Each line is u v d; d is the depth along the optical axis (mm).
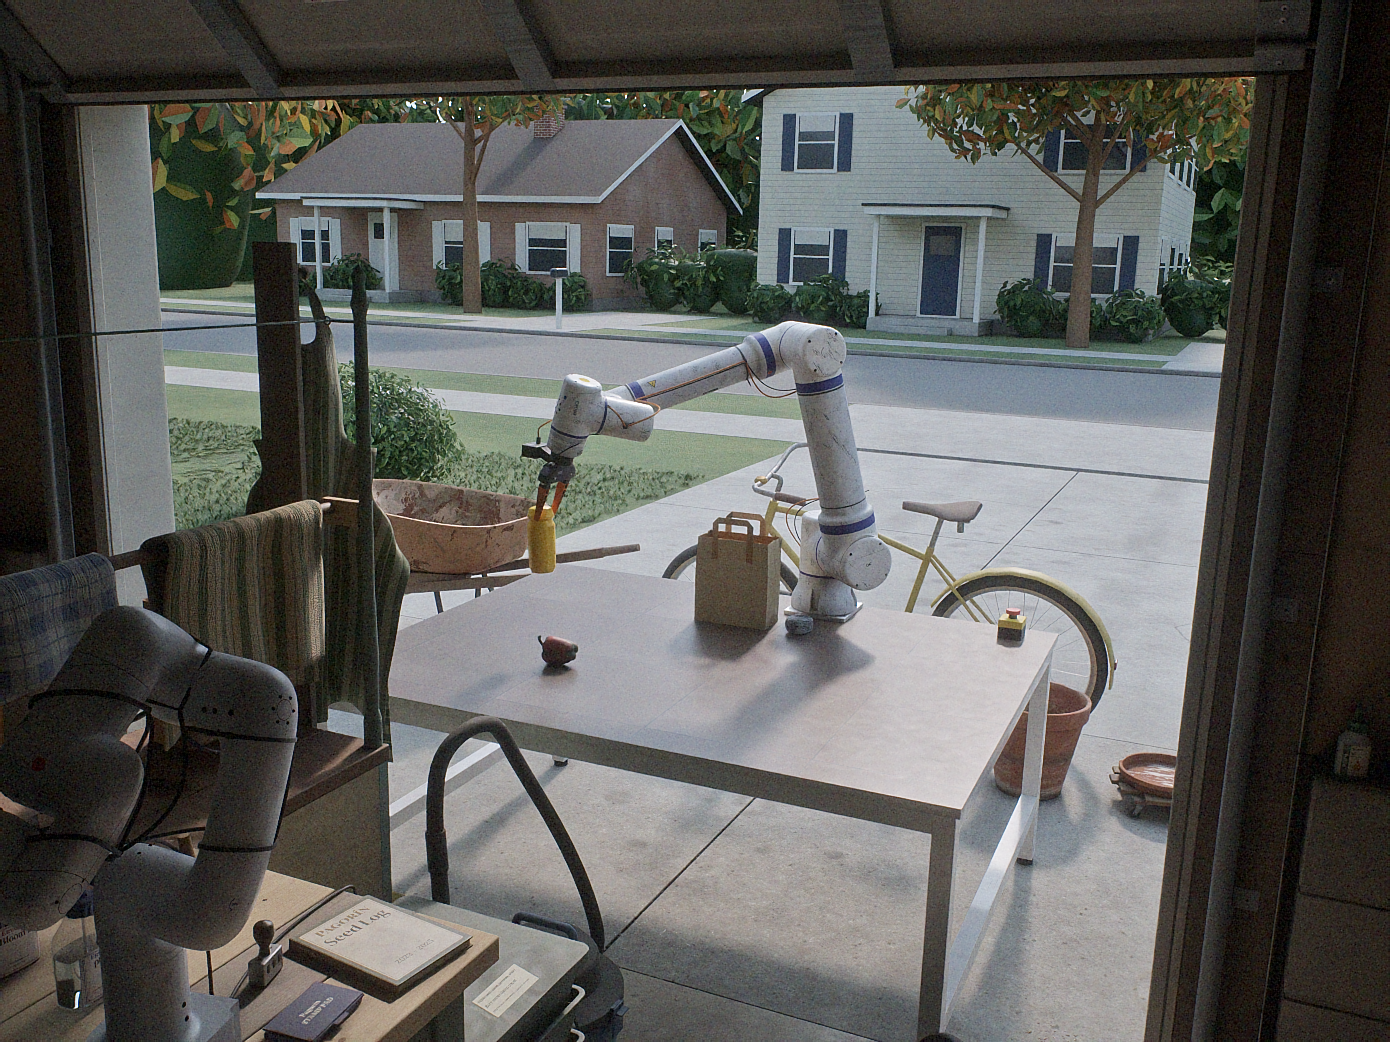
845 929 3360
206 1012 1326
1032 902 3528
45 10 2824
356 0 2506
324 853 2185
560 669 3200
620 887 3545
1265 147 2011
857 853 3786
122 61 2903
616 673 3183
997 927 3392
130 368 3312
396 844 3759
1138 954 3280
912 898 3531
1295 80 1978
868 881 3619
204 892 1169
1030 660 3380
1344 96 1955
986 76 2157
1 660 1646
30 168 3077
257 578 2065
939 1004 2570
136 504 3380
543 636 3464
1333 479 2063
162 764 2200
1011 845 3378
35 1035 1420
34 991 1502
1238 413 2103
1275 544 2035
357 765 2238
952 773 2629
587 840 3819
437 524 4976
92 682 1145
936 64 2174
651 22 2324
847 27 2152
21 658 1660
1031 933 3367
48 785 1100
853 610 3734
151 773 2162
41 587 1683
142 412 3363
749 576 3570
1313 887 2139
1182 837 2272
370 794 2285
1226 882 2169
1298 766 2169
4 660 1648
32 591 1669
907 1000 3048
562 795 4125
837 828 3946
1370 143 1953
